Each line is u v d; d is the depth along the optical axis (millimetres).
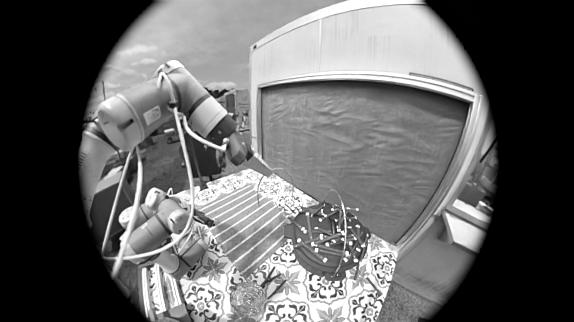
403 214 378
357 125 453
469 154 287
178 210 221
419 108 264
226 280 307
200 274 300
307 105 601
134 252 107
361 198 521
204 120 163
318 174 688
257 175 967
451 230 297
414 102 270
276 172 991
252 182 877
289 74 1075
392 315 450
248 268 361
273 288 307
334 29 622
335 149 565
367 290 274
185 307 170
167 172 2376
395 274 731
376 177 445
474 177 782
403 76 248
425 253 529
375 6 354
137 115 68
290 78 581
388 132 371
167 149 3814
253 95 1612
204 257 364
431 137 259
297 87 611
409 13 249
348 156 522
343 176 567
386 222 442
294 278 344
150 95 80
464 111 149
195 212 356
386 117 363
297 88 613
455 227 301
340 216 433
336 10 526
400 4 248
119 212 676
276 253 434
